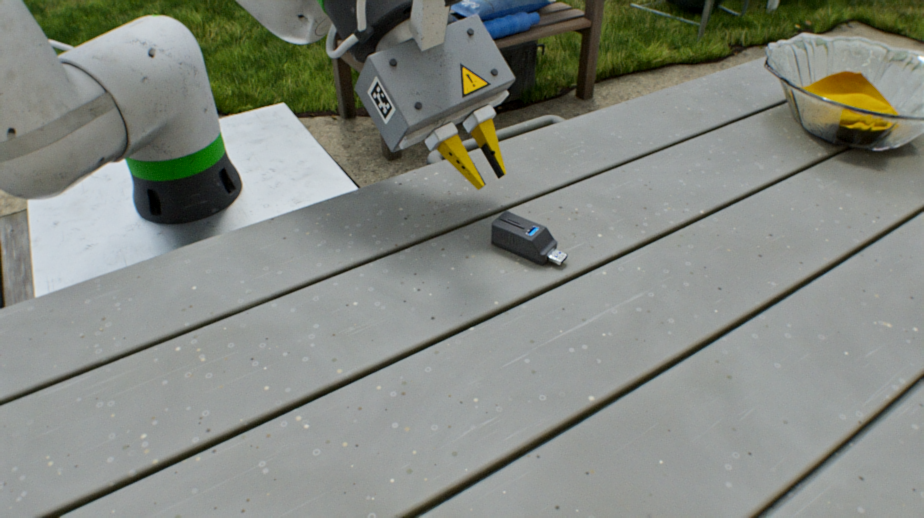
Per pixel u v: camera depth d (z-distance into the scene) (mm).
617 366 446
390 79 499
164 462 389
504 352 458
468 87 522
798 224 577
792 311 488
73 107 656
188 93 790
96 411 417
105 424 409
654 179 637
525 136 708
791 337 466
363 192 622
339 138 2000
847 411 413
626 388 435
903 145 693
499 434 403
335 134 2021
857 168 654
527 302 499
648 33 2607
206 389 432
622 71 2386
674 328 475
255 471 382
